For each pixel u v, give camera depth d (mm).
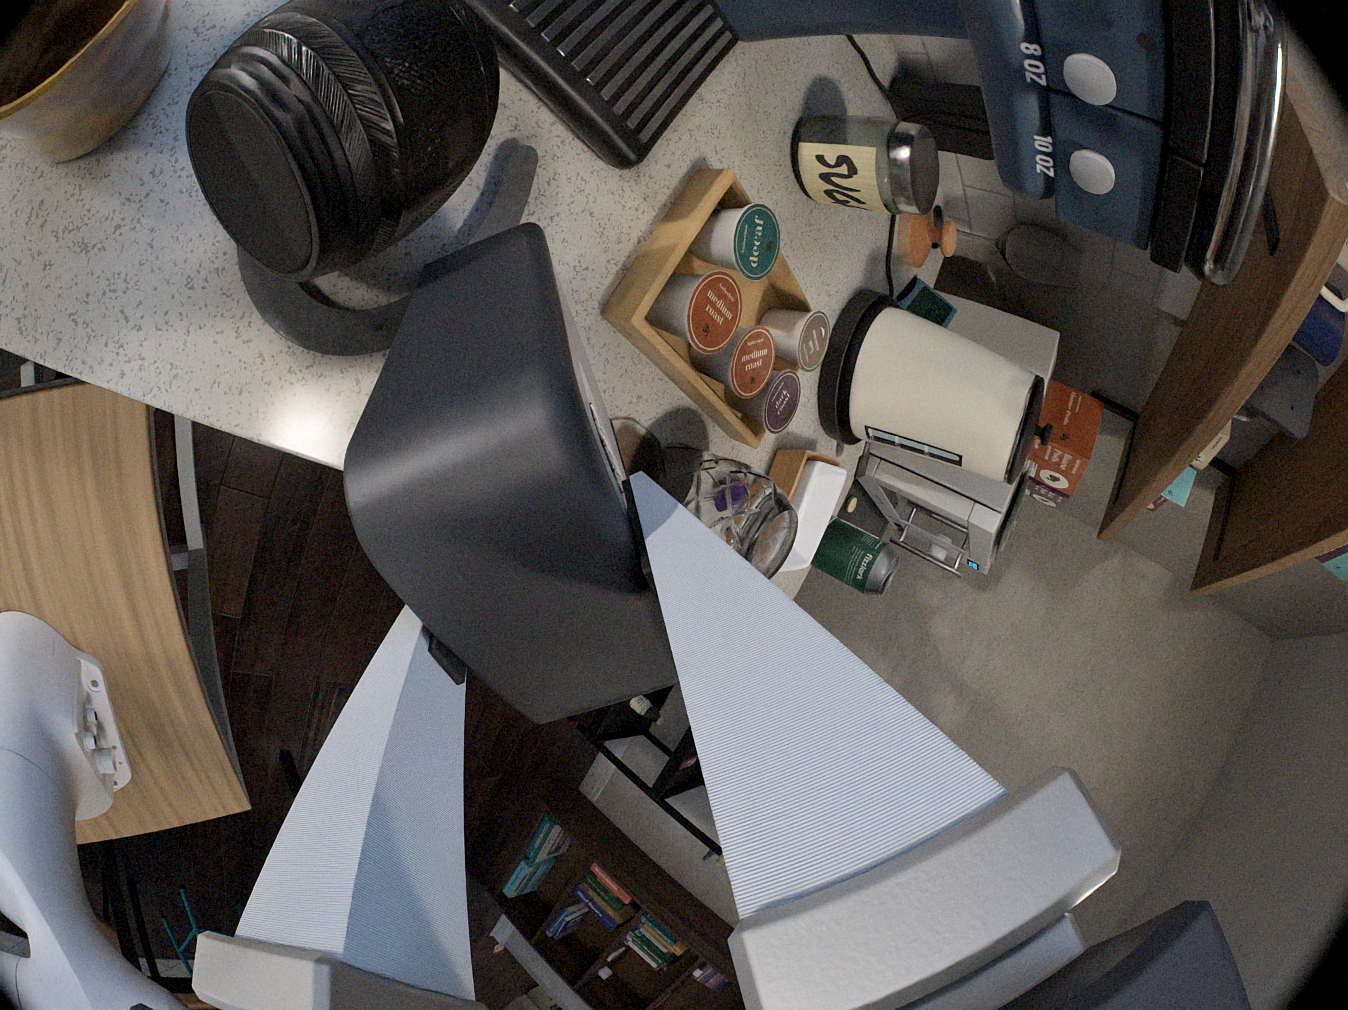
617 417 344
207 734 351
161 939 800
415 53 84
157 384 141
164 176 104
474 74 103
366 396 221
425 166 110
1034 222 517
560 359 80
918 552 932
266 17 60
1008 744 1437
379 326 211
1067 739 1307
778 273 368
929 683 1671
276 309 162
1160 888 797
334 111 78
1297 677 574
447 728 85
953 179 550
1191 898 586
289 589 1046
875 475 721
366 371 216
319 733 1230
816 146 329
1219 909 416
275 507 959
